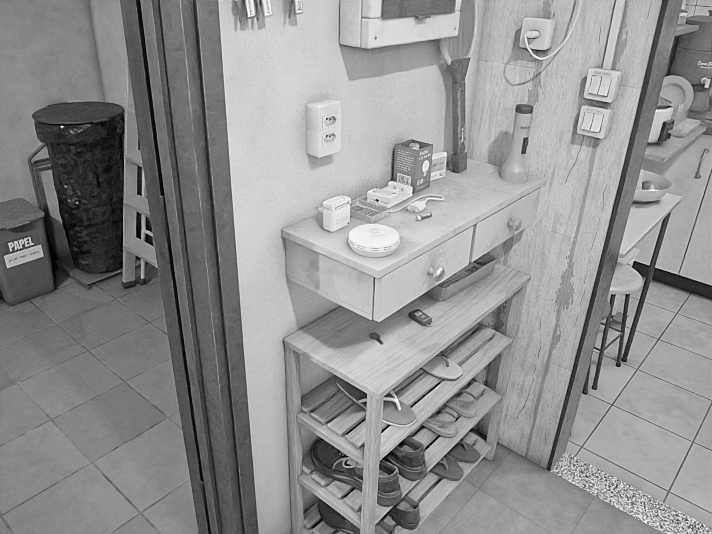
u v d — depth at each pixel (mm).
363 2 1134
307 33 1139
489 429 1969
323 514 1702
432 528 1772
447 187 1512
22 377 2339
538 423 1946
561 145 1572
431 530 1766
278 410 1476
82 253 2984
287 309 1372
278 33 1086
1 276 2711
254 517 1533
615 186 1514
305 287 1294
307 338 1390
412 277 1220
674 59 2968
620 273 2272
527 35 1452
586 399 2307
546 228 1685
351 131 1335
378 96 1367
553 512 1831
